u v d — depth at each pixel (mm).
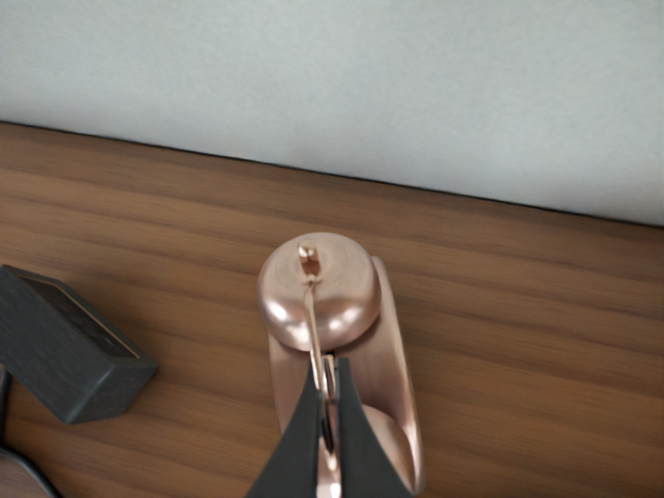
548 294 299
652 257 297
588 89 193
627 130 214
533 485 273
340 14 183
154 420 306
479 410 286
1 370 326
